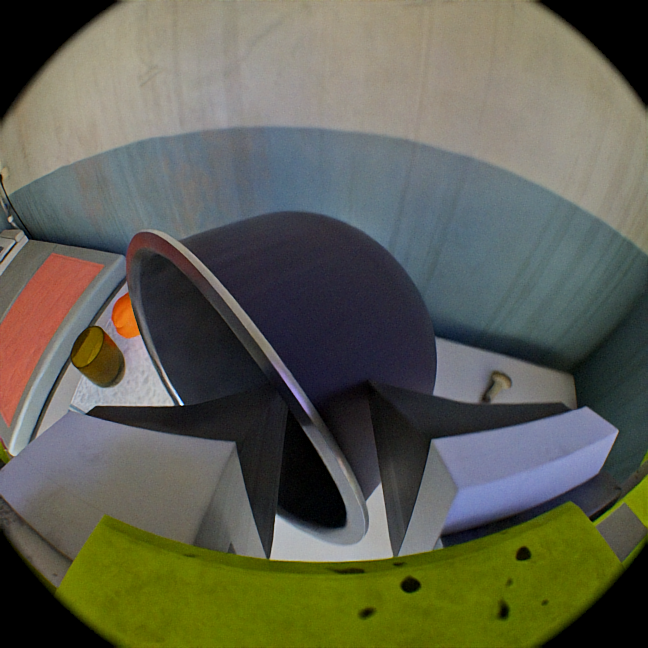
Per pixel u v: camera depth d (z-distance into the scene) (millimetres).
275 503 61
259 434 52
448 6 120
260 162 362
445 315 496
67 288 467
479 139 249
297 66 234
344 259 121
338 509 149
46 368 353
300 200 400
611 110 114
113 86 249
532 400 374
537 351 482
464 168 286
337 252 122
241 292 89
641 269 238
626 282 274
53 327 399
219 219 470
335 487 180
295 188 385
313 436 75
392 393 75
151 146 361
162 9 137
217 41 205
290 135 318
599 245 265
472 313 470
